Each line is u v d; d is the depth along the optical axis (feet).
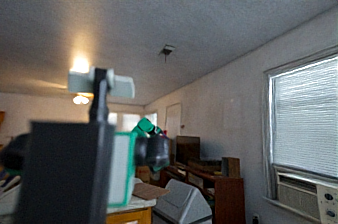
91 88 2.173
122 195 1.728
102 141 1.414
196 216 4.739
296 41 6.482
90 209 1.358
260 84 7.555
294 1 5.425
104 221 1.507
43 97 21.564
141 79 12.899
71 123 1.395
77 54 9.361
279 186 6.155
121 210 3.195
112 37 7.462
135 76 12.279
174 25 6.431
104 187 1.426
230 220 7.235
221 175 7.819
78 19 6.521
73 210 1.348
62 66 11.272
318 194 5.235
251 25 6.395
